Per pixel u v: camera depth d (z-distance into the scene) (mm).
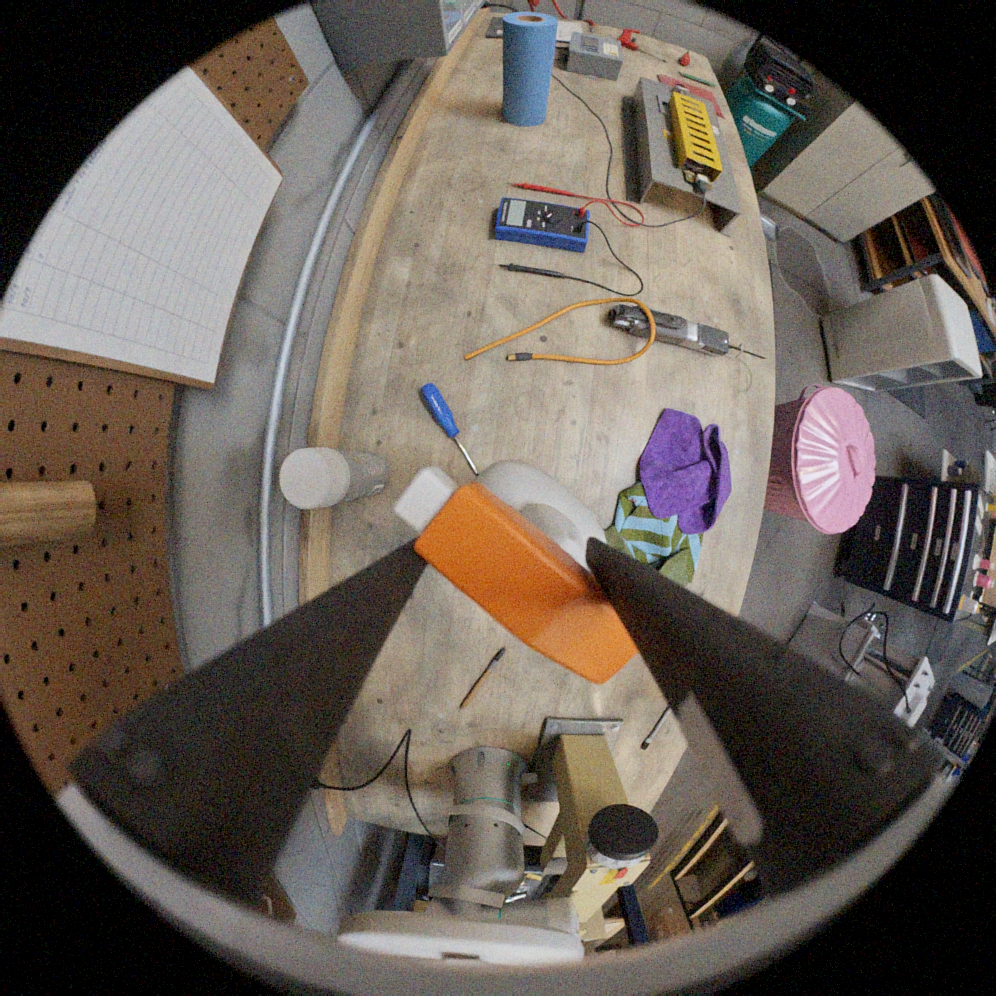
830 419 784
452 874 323
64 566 105
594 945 883
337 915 476
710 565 553
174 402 218
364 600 66
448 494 98
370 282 507
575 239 466
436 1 104
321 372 456
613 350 519
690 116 347
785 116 607
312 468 335
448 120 463
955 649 1621
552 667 572
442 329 517
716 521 545
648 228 492
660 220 490
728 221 447
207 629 285
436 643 568
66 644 98
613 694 578
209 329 207
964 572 586
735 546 550
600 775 463
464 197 489
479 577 96
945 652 1602
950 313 489
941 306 511
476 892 287
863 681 955
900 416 1386
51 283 55
